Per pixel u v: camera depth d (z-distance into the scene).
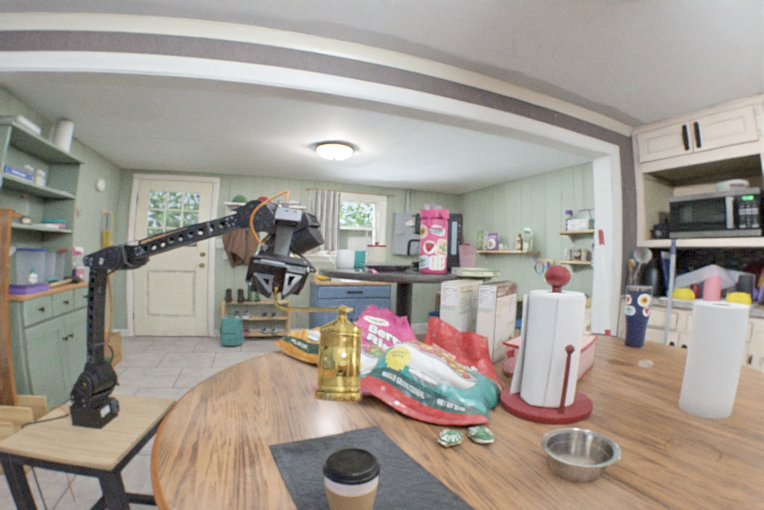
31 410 1.205
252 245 3.753
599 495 0.388
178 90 1.651
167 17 1.027
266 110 2.000
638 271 1.867
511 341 0.962
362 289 3.892
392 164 3.314
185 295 3.605
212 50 1.136
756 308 1.242
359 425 0.636
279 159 3.172
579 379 0.843
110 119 1.964
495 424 0.640
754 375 0.760
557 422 0.621
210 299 3.690
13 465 0.537
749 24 0.817
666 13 0.887
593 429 0.590
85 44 0.960
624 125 1.927
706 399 0.576
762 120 1.265
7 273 1.154
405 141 2.598
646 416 0.619
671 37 1.011
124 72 1.023
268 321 3.933
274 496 0.400
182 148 2.733
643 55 1.169
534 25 1.094
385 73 1.389
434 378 0.705
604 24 1.021
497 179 3.782
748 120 1.318
